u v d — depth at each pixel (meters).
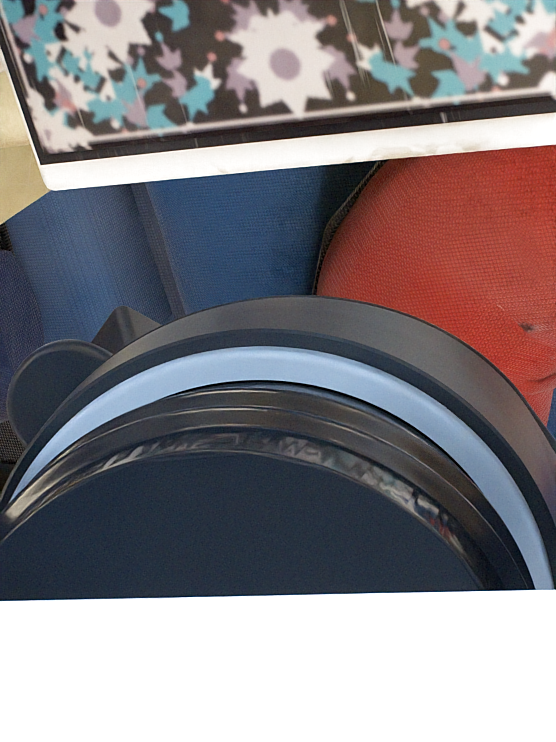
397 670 0.076
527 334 0.617
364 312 0.169
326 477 0.130
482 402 0.161
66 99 0.273
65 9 0.265
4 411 0.787
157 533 0.132
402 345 0.161
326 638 0.080
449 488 0.138
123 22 0.261
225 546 0.132
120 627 0.082
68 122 0.275
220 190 0.723
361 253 0.636
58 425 0.160
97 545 0.133
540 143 0.243
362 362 0.156
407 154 0.254
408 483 0.137
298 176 0.701
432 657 0.078
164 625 0.082
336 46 0.246
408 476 0.138
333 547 0.131
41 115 0.277
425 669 0.077
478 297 0.613
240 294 0.740
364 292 0.639
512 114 0.240
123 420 0.145
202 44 0.256
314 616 0.082
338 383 0.154
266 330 0.157
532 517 0.155
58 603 0.085
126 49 0.263
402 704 0.073
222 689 0.075
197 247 0.742
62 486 0.135
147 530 0.132
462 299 0.617
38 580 0.134
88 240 0.779
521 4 0.230
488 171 0.593
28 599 0.134
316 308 0.167
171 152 0.273
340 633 0.080
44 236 0.776
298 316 0.162
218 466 0.131
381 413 0.153
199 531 0.132
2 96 0.311
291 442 0.134
